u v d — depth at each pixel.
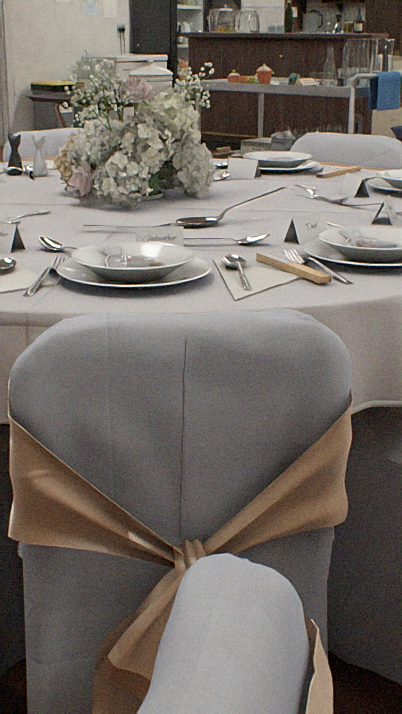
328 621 1.851
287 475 1.274
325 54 8.652
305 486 1.284
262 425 1.269
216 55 9.375
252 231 2.007
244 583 0.626
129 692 1.320
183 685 0.524
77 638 1.367
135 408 1.238
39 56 10.142
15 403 1.202
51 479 1.234
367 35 8.246
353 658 1.818
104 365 1.182
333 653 1.860
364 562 1.744
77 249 1.776
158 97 2.316
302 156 2.909
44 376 1.179
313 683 0.671
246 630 0.577
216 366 1.215
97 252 1.664
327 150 3.259
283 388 1.245
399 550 1.685
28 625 1.371
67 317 1.429
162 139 2.301
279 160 2.774
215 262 1.727
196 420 1.248
